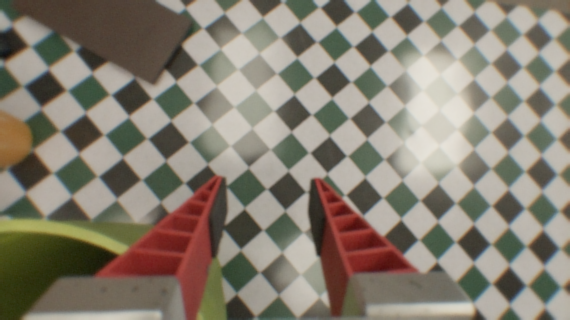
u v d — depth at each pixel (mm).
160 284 61
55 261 317
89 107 458
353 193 484
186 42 485
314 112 493
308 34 508
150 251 76
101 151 452
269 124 483
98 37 453
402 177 496
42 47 461
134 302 57
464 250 492
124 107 463
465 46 535
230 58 489
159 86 472
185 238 85
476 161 512
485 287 489
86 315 54
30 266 288
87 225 207
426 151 505
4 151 390
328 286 94
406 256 481
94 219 440
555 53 553
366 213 483
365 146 495
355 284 65
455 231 494
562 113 540
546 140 531
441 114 516
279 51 499
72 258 339
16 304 294
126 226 250
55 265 321
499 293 490
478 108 524
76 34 451
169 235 85
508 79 537
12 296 287
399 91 513
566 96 545
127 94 466
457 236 494
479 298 486
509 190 513
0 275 262
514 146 523
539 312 493
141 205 449
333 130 493
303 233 469
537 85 541
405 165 499
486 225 501
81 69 463
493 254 497
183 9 490
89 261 371
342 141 492
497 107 528
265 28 501
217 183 118
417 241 486
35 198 436
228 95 482
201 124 472
